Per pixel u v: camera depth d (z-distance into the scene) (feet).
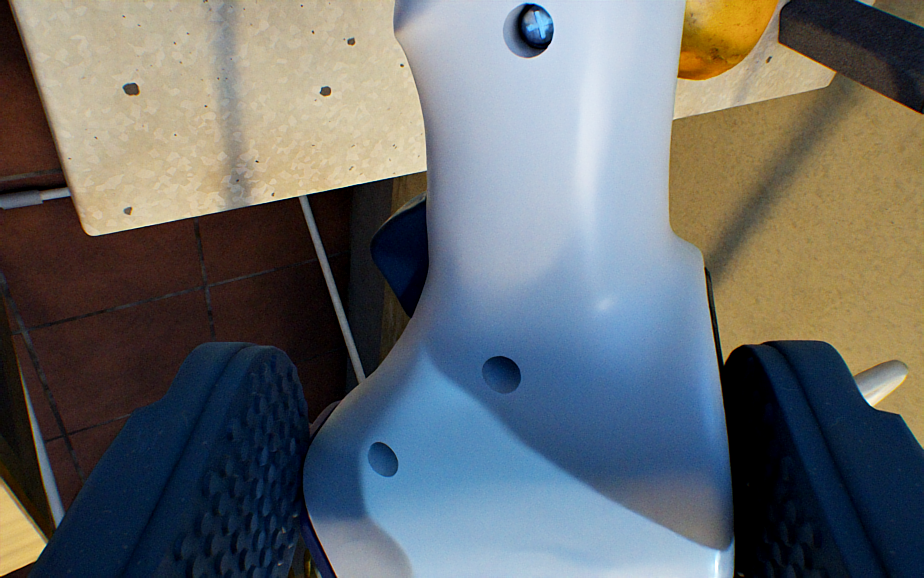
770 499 0.296
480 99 0.265
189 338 4.702
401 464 0.349
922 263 1.646
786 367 0.299
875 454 0.258
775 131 1.866
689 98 1.439
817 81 1.638
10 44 3.123
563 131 0.262
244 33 0.895
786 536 0.272
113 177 0.931
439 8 0.255
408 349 0.342
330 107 1.025
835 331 1.874
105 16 0.807
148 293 4.304
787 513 0.277
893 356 1.762
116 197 0.951
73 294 4.055
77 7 0.788
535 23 0.272
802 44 1.408
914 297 1.681
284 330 5.108
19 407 1.400
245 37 0.898
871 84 1.326
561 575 0.338
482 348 0.312
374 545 0.376
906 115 1.591
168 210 1.001
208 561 0.284
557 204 0.275
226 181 1.017
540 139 0.264
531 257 0.287
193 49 0.876
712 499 0.288
